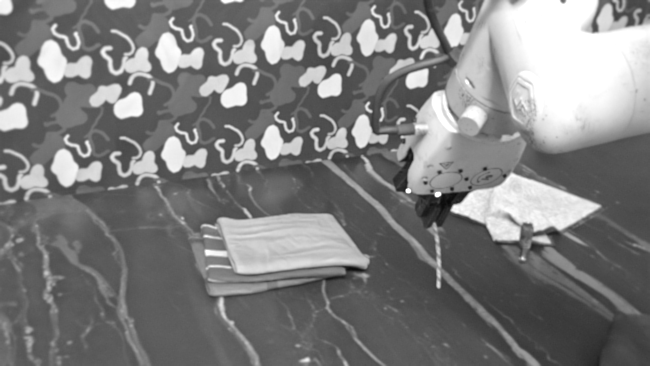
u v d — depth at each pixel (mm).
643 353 825
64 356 799
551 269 989
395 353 822
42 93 1061
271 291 921
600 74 490
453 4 1257
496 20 548
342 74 1230
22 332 833
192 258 984
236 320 866
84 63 1067
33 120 1071
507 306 909
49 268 951
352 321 872
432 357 818
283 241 980
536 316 893
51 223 1055
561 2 525
